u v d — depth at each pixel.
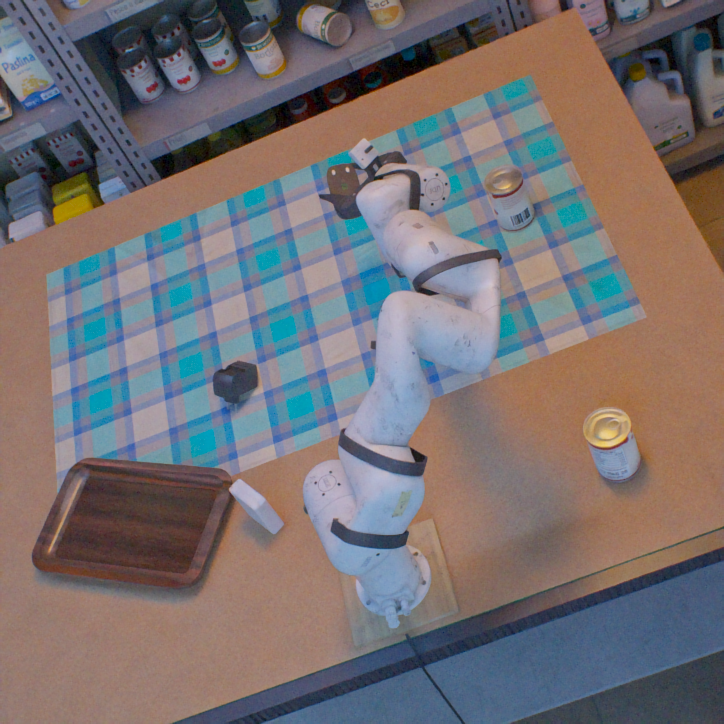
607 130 2.490
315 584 2.105
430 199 2.019
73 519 2.341
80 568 2.242
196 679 2.075
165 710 2.061
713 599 2.436
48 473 2.456
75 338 2.655
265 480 2.268
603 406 2.119
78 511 2.348
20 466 2.492
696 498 1.964
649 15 2.993
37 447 2.507
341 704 2.570
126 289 2.691
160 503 2.293
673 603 2.459
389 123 2.720
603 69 2.595
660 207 2.330
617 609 2.490
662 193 2.348
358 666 1.993
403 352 1.667
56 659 2.193
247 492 2.142
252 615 2.111
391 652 1.988
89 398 2.537
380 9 2.811
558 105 2.577
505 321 2.294
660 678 2.625
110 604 2.222
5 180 3.450
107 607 2.221
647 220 2.322
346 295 2.465
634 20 2.985
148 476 2.332
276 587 2.127
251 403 2.384
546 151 2.511
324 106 3.346
